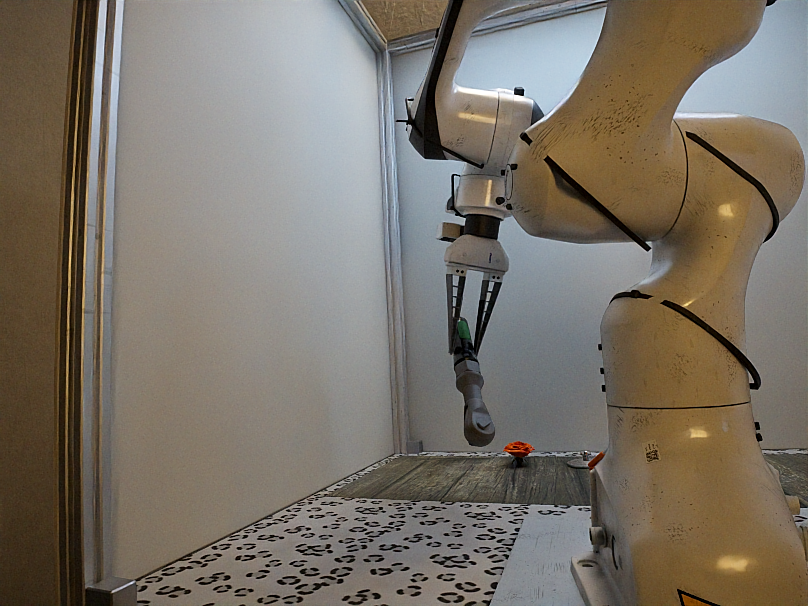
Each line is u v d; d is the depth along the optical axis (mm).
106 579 423
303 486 796
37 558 1443
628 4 359
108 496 438
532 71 1173
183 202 601
